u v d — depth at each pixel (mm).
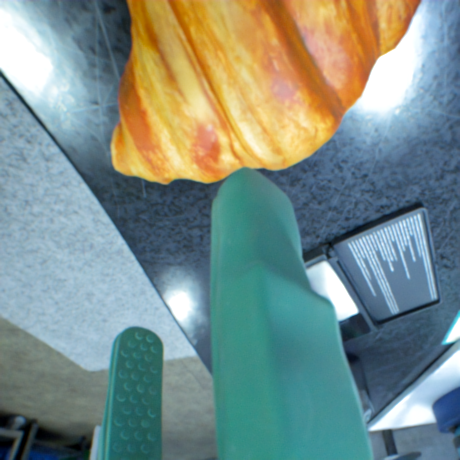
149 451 88
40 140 311
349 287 215
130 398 90
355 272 213
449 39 103
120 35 91
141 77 86
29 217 377
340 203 161
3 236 395
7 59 94
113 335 638
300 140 95
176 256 173
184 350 750
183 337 701
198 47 74
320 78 83
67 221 390
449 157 143
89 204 375
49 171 336
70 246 424
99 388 1678
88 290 508
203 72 78
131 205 138
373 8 78
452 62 109
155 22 74
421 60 107
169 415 2240
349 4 75
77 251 434
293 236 60
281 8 71
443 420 472
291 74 77
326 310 50
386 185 154
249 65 74
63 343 624
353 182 150
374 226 174
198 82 81
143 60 80
